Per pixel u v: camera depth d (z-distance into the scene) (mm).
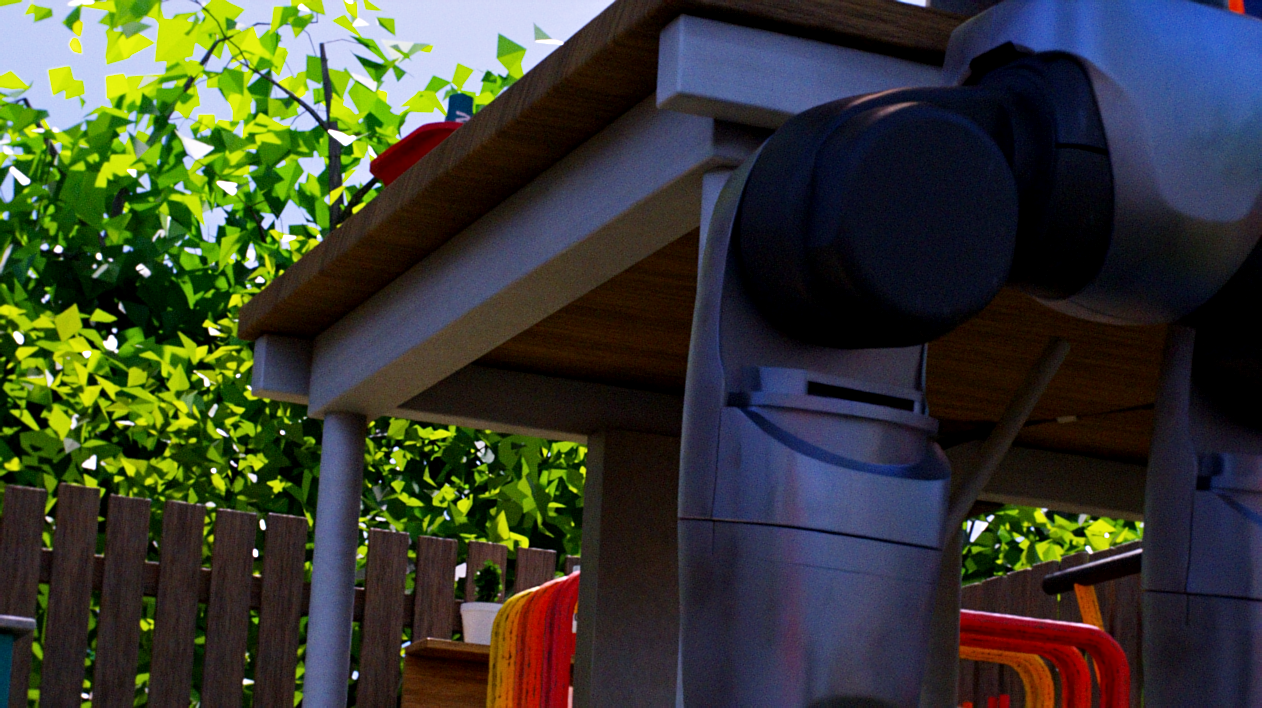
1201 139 1172
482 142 1481
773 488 1125
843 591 1119
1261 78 1195
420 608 6484
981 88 1173
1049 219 1157
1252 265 1202
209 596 6309
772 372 1153
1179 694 1257
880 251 1118
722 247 1173
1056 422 1997
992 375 1880
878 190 1118
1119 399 1924
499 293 1550
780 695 1113
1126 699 4431
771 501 1125
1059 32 1168
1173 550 1268
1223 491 1254
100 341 7600
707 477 1160
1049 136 1161
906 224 1123
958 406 1967
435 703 6242
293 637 6359
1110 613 6187
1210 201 1172
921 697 2048
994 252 1141
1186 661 1255
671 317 1785
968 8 1413
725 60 1283
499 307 1576
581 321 1806
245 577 6345
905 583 1132
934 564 1144
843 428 1138
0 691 5516
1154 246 1170
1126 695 4432
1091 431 2017
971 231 1137
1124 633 6112
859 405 1135
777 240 1141
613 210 1408
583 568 1910
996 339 1793
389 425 7710
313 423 7926
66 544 6208
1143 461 2100
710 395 1164
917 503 1139
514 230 1539
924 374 1208
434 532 8224
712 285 1175
